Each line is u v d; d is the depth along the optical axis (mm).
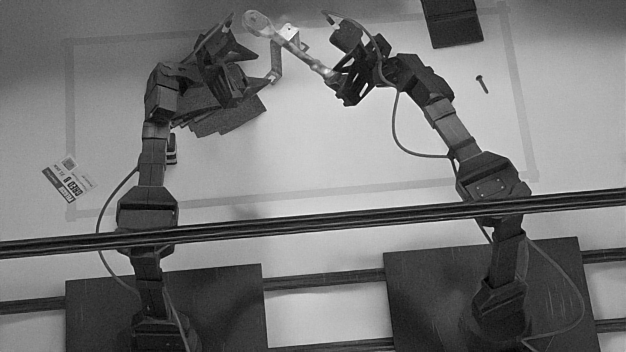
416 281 3201
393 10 3573
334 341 3168
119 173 3375
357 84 3051
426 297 3183
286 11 3578
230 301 3188
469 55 3507
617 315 3184
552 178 3345
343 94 3006
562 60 3494
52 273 3260
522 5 3571
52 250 2388
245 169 3373
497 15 3559
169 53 3528
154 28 3563
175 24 3567
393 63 2950
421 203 3322
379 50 3088
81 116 3450
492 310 3011
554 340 3130
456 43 3512
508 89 3460
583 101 3439
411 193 3335
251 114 3430
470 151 2844
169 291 3203
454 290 3189
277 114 3441
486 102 3444
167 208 2804
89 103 3466
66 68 3513
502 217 2777
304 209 3321
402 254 3233
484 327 3057
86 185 3360
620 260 3241
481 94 3455
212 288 3204
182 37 3549
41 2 3606
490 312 3015
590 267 3239
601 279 3224
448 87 2941
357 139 3404
